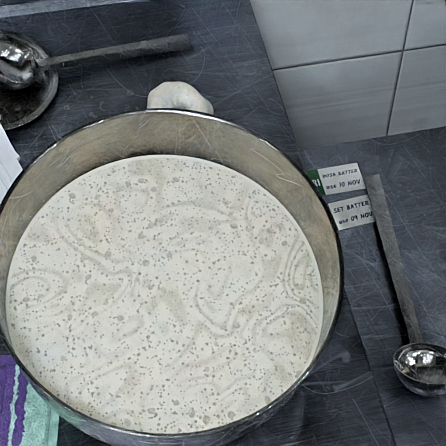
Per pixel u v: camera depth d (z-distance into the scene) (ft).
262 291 3.626
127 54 4.455
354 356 3.739
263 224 3.785
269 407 3.208
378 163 5.345
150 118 3.858
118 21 4.601
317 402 3.630
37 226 3.723
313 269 3.688
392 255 4.995
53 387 3.378
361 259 5.010
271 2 5.014
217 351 3.485
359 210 5.166
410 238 5.095
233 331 3.531
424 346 4.699
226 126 3.844
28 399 3.551
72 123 4.263
